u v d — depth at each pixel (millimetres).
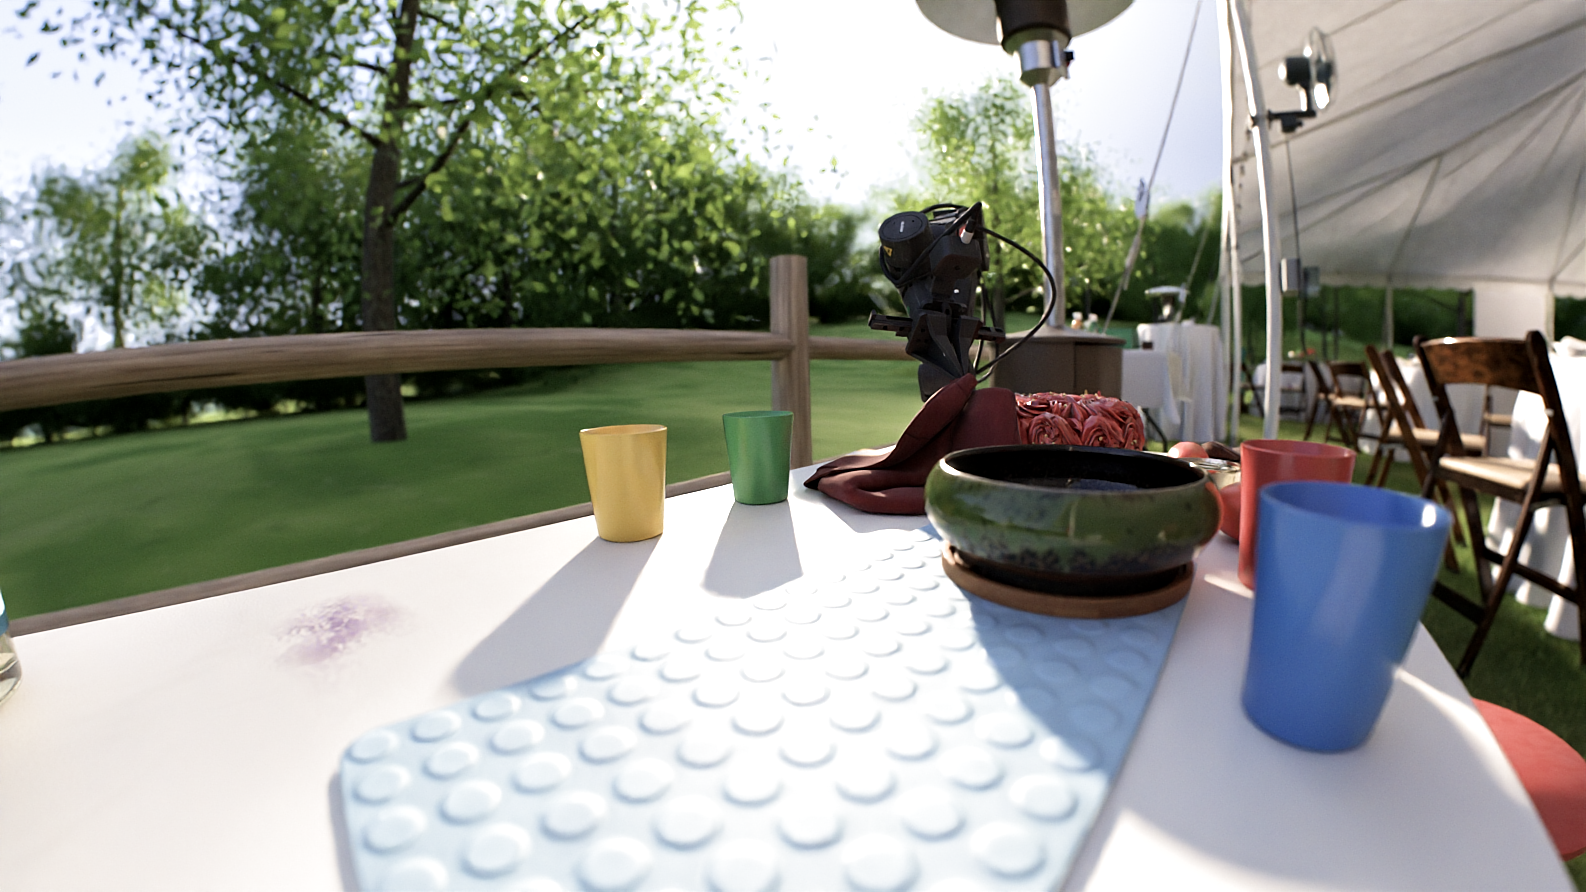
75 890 50
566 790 143
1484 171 3776
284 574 701
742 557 375
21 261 7838
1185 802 128
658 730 178
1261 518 159
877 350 2008
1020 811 134
